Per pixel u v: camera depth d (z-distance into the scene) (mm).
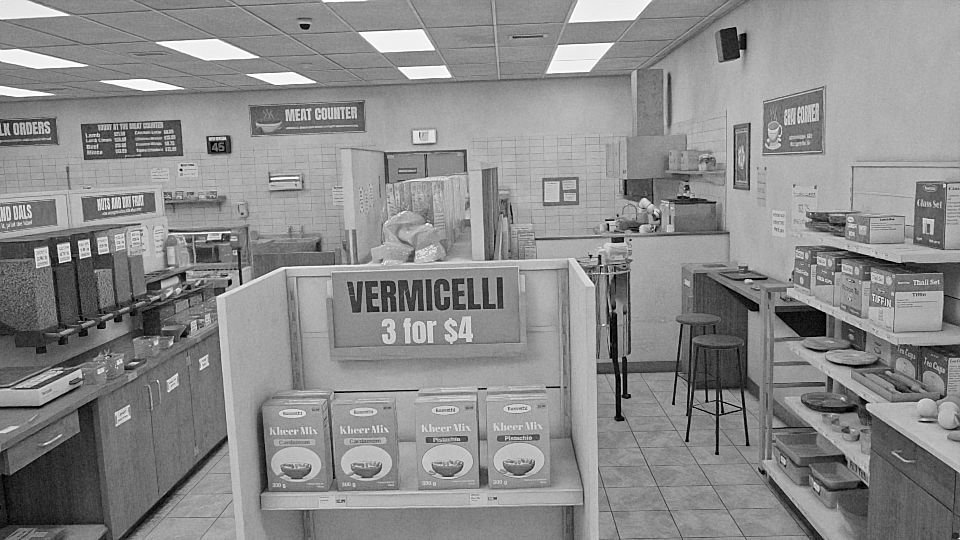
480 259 1855
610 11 6143
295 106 10983
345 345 1828
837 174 4348
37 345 3571
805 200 4825
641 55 8837
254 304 1613
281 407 1586
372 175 10050
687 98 7873
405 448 1840
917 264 3475
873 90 3886
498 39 7342
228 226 8297
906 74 3558
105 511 3590
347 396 1888
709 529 3825
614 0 5728
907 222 3552
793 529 3789
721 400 5557
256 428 1600
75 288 3883
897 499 2821
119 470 3771
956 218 3027
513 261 1821
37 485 3640
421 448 1584
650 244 6567
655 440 5076
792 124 4987
